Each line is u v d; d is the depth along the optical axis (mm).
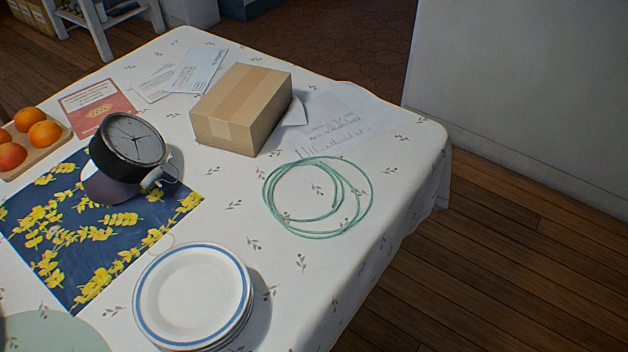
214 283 567
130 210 717
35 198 739
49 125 823
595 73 1313
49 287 610
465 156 1857
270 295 602
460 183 1742
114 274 627
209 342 498
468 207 1651
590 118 1421
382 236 684
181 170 785
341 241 667
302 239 671
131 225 694
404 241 1544
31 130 812
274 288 610
